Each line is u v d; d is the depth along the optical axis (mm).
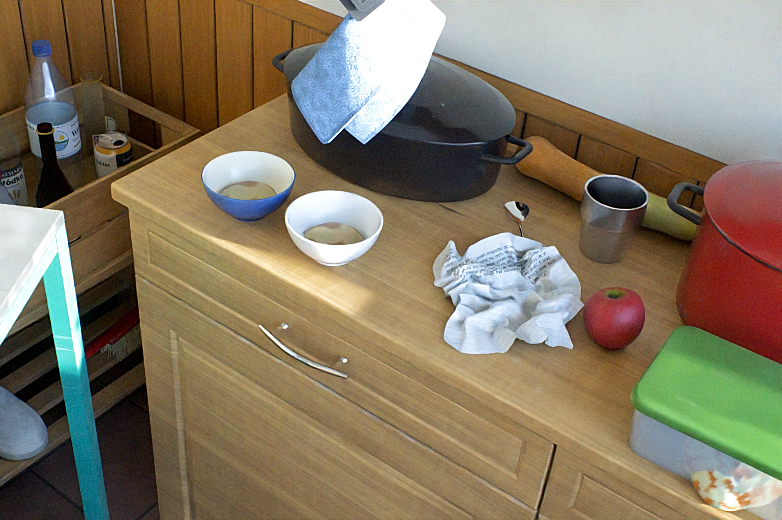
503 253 1223
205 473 1558
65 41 1876
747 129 1278
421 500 1245
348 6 836
